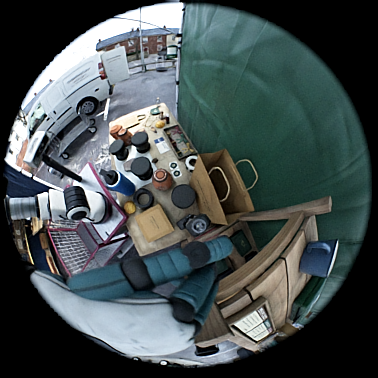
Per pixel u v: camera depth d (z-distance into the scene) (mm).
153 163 650
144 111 813
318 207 103
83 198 277
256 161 436
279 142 277
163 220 494
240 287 97
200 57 306
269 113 256
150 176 596
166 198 592
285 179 316
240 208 376
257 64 143
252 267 117
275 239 146
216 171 487
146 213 496
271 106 230
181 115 989
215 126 590
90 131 1486
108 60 759
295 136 203
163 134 730
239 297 81
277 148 297
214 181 542
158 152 678
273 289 78
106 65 871
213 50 212
